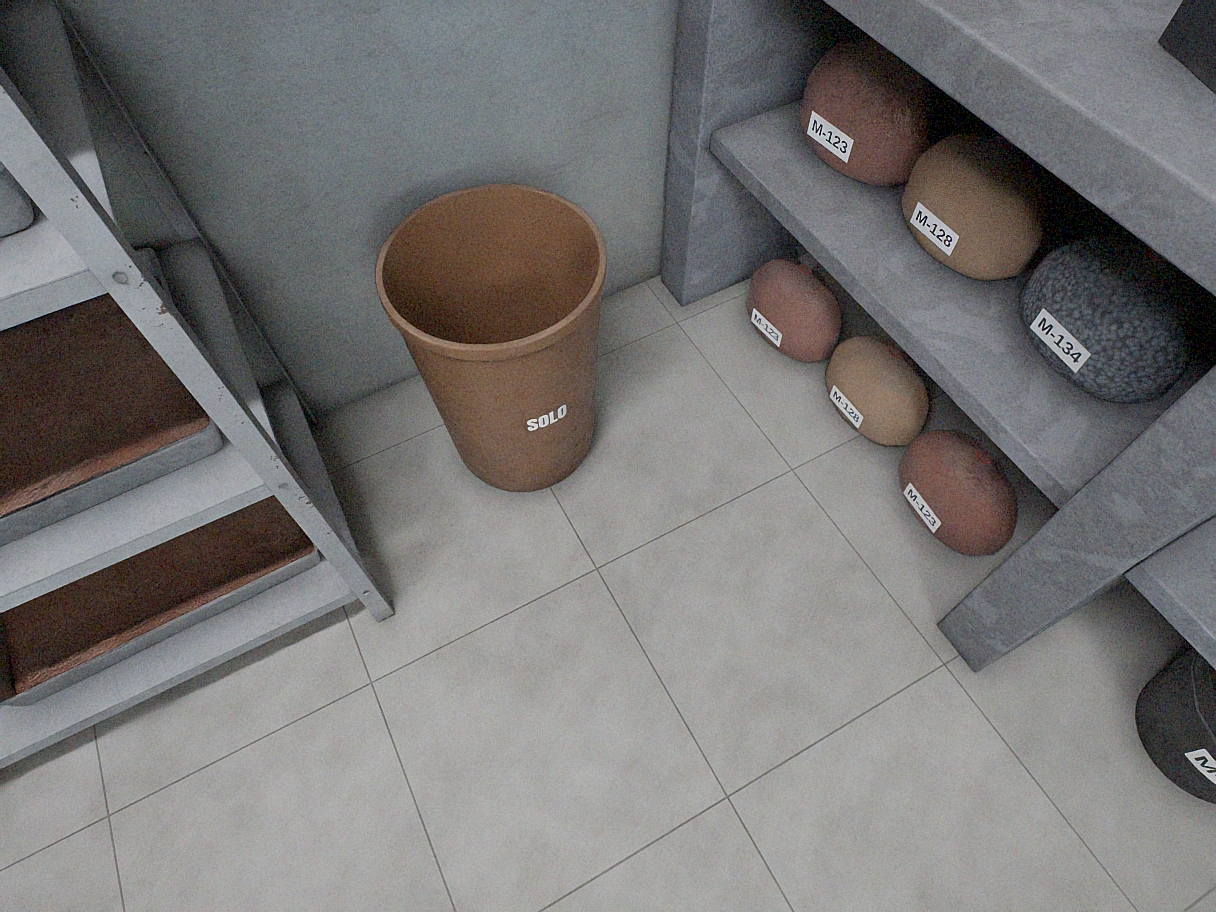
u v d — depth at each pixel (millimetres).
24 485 933
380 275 1161
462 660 1348
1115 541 914
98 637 1215
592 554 1449
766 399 1629
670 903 1144
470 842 1195
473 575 1433
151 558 1286
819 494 1504
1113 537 914
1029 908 1128
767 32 1277
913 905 1134
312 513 1038
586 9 1216
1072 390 1062
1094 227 1231
